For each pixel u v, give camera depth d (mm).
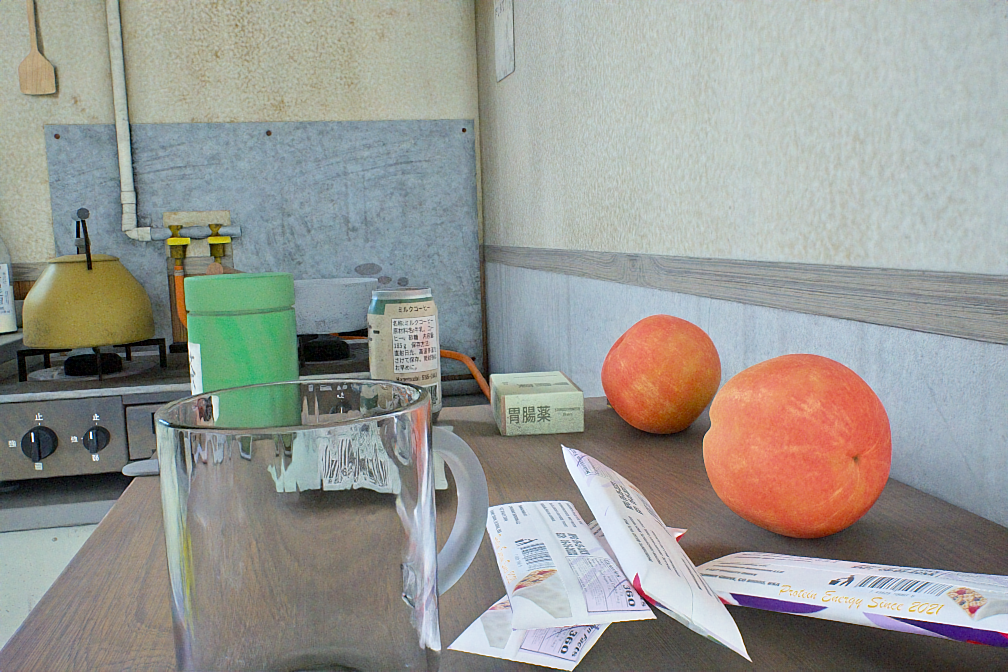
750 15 652
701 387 601
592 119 1040
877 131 512
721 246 722
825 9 556
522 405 641
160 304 1695
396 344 660
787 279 617
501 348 1675
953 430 463
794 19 593
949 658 300
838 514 389
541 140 1284
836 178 555
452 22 1742
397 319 658
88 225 1656
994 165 425
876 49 508
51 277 1288
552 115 1216
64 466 1202
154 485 548
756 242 663
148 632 342
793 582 315
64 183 1641
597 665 303
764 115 640
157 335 1700
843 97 543
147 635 339
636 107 893
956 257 454
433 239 1777
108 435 1200
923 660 299
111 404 1205
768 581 322
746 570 337
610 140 979
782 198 622
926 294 475
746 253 680
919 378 488
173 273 1694
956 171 450
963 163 445
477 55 1745
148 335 1347
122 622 352
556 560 315
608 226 1003
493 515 390
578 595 285
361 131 1729
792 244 611
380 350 665
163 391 1210
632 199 922
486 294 1799
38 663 320
